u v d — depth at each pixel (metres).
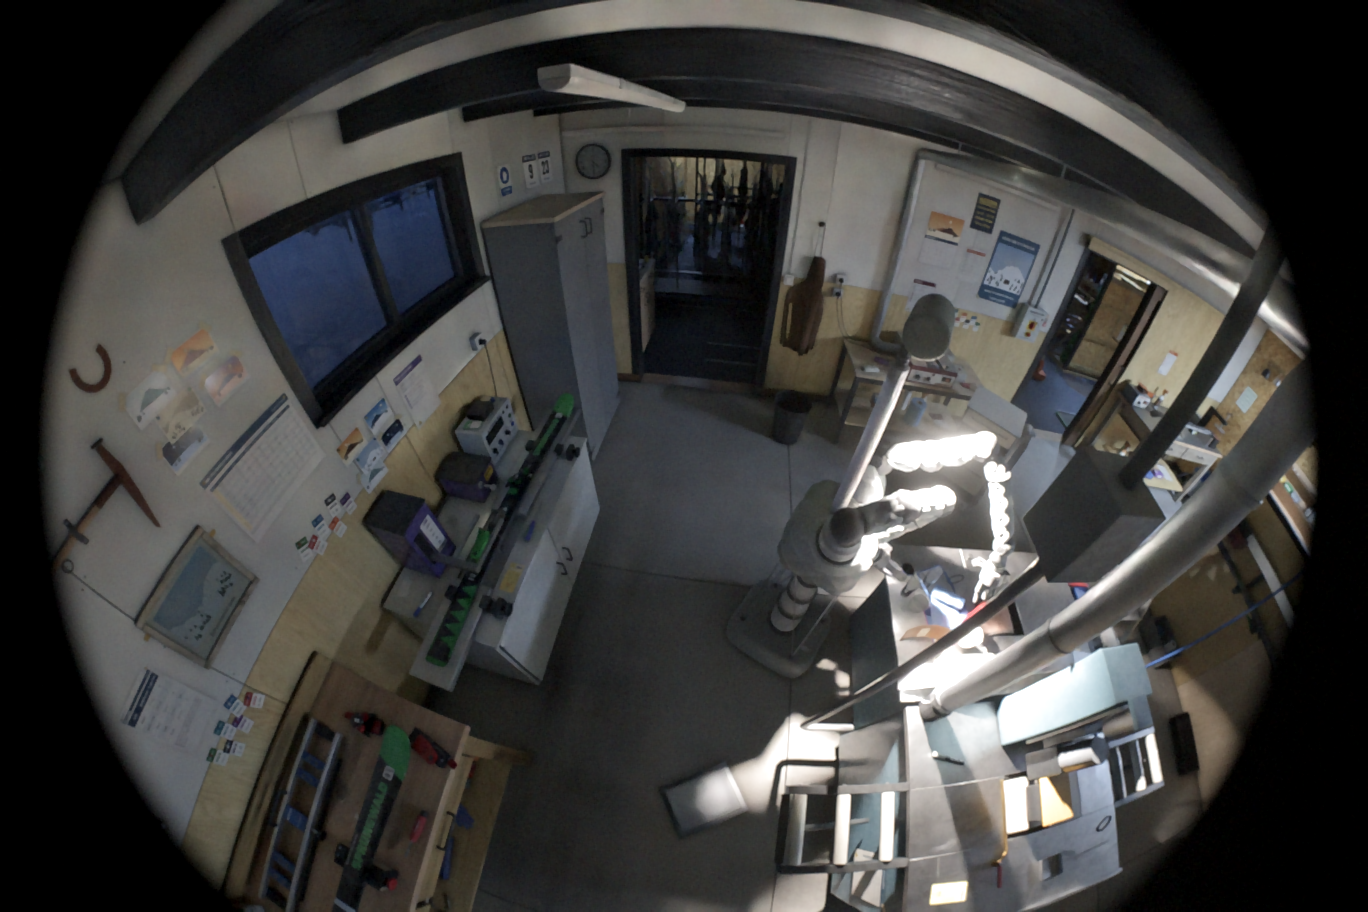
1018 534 2.628
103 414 0.353
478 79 0.784
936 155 1.718
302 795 0.735
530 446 2.118
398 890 0.607
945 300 0.829
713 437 3.415
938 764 0.969
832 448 3.337
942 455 1.158
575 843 1.357
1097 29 0.115
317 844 0.628
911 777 0.955
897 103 0.716
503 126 1.775
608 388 3.228
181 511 0.599
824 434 3.465
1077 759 0.649
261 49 0.186
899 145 2.110
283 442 0.971
